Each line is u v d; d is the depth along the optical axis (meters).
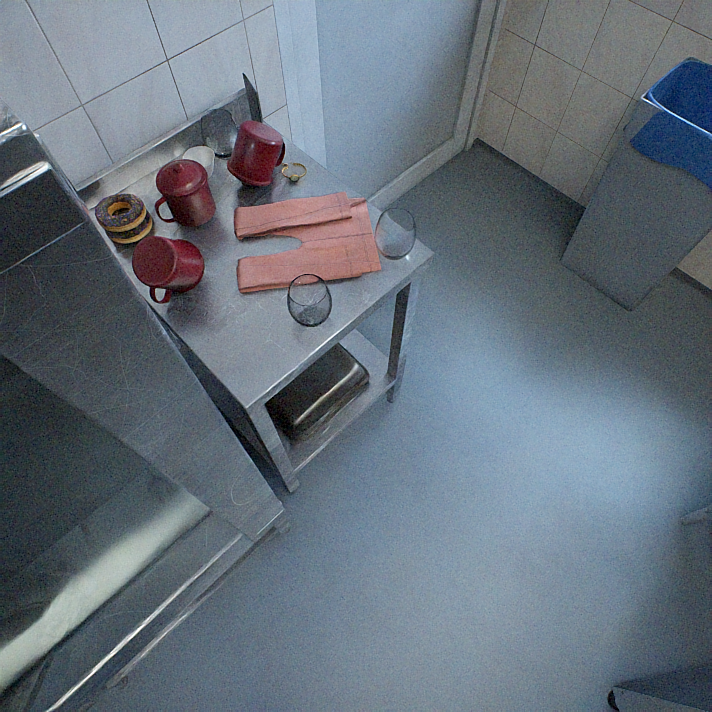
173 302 1.078
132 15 1.033
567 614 1.587
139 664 1.534
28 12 0.909
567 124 2.081
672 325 2.047
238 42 1.239
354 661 1.534
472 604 1.601
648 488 1.758
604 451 1.818
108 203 1.122
